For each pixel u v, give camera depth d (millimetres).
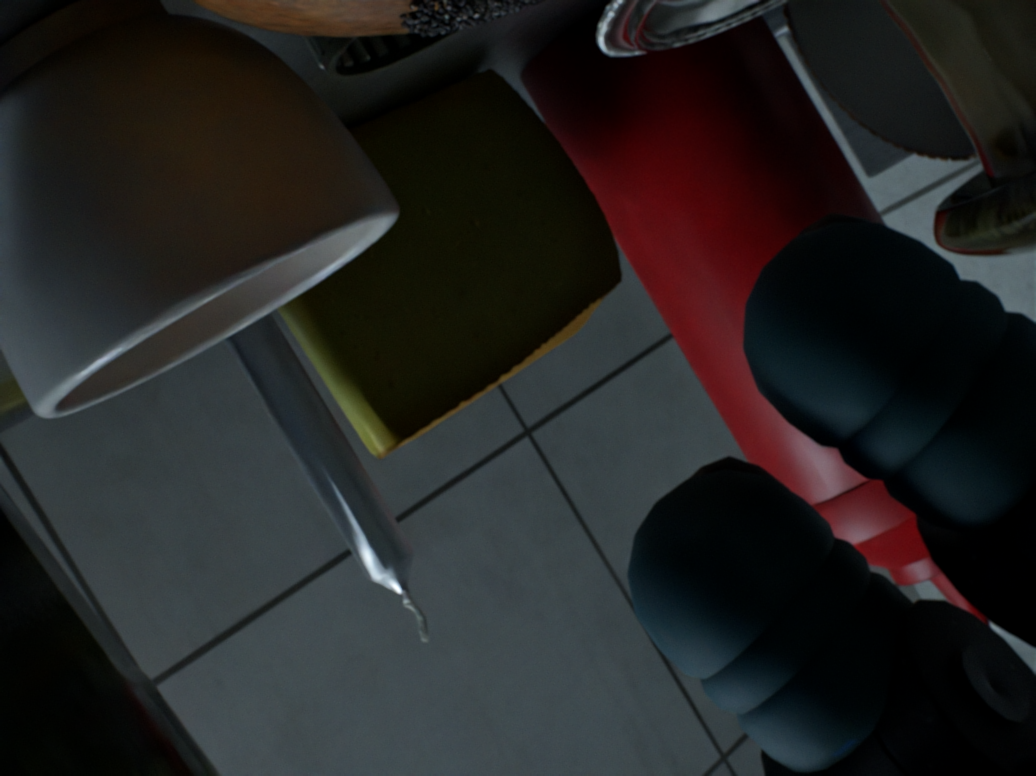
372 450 418
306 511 745
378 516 381
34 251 214
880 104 569
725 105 489
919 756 99
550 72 504
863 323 95
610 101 494
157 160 212
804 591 102
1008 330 97
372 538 380
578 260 463
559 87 504
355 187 225
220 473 726
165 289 210
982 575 98
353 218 222
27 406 526
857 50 573
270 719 702
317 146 224
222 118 216
